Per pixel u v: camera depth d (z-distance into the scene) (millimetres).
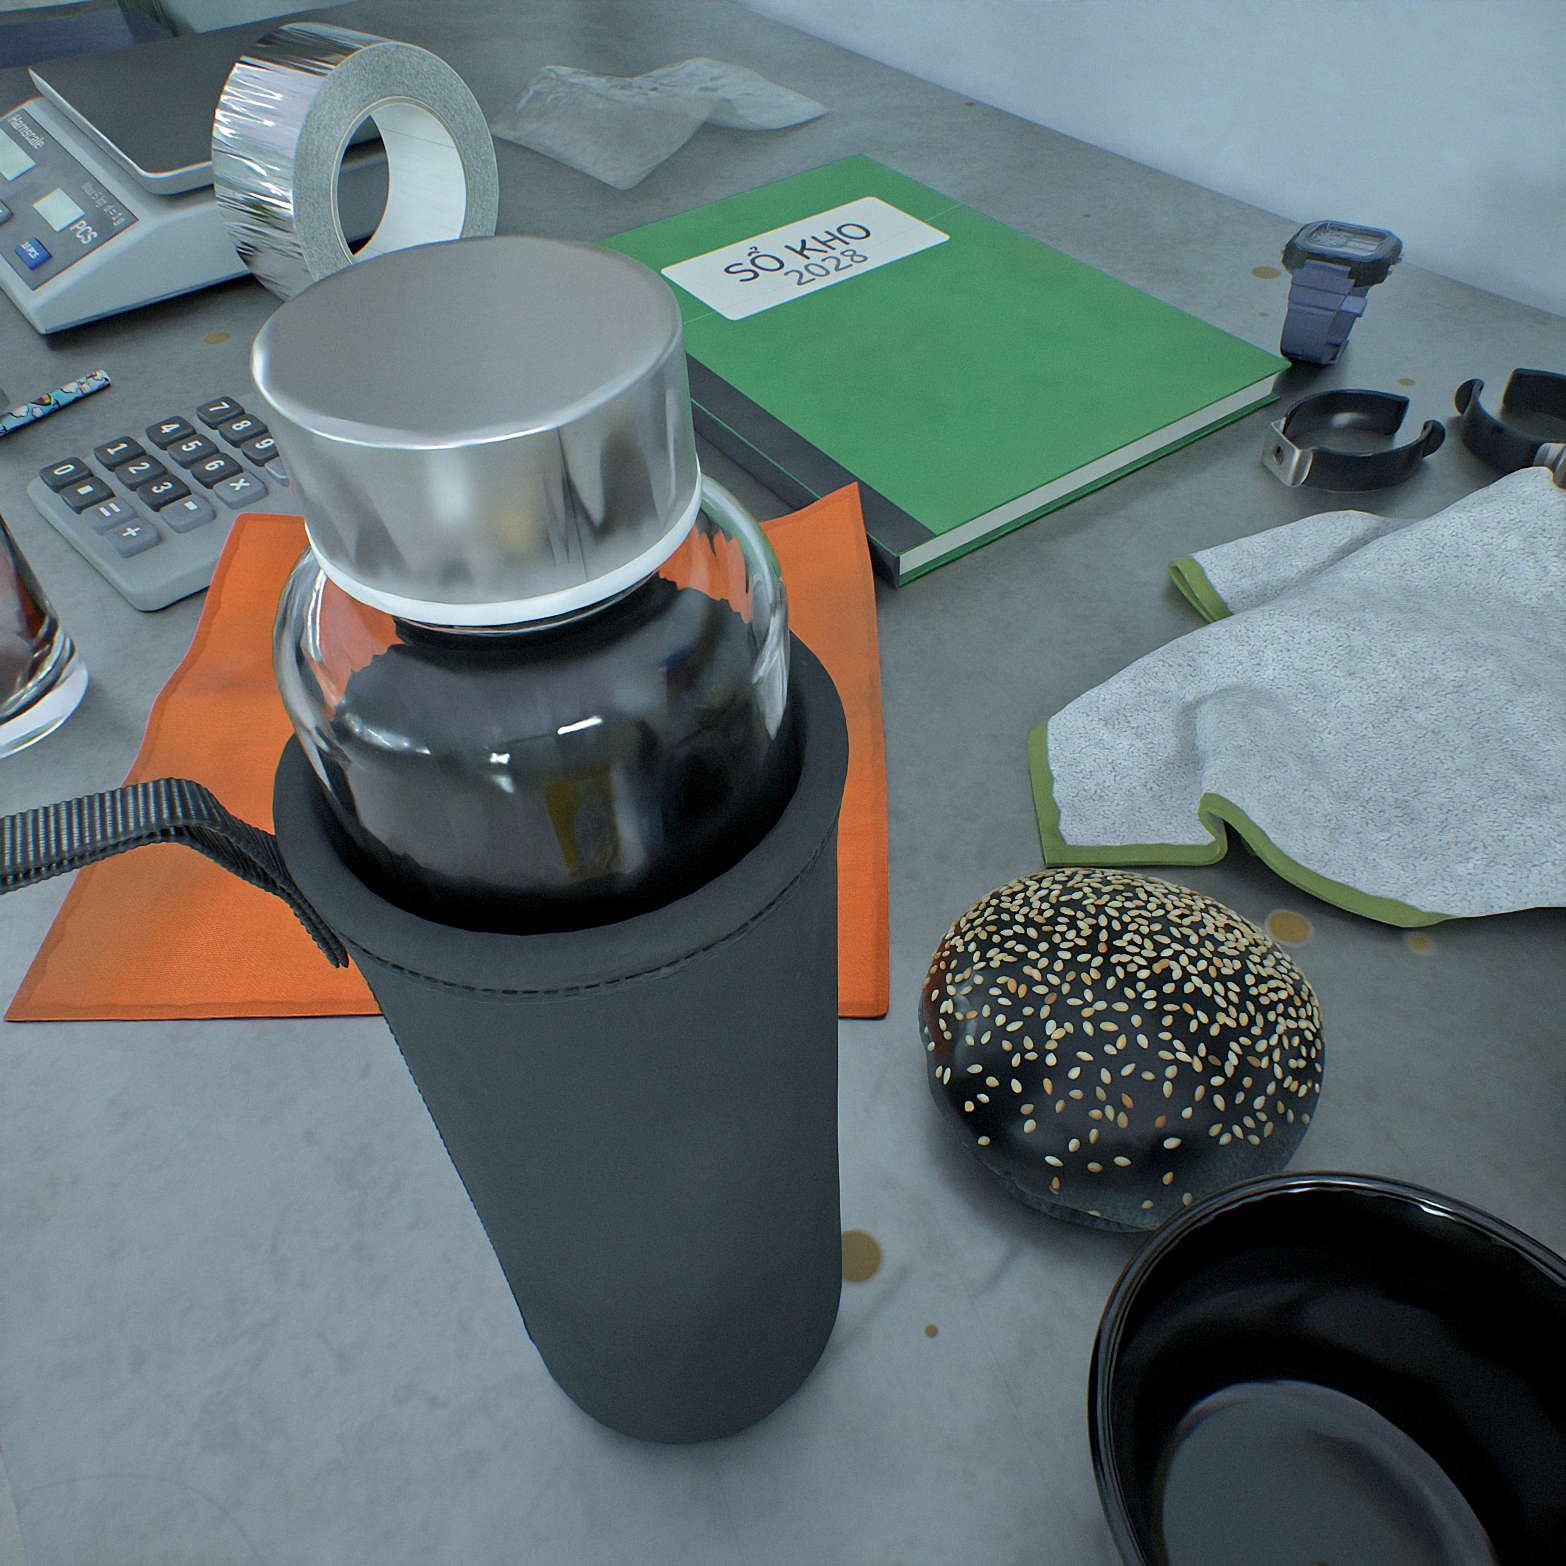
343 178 679
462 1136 196
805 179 710
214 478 533
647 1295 223
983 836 403
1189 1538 262
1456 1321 251
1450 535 446
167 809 155
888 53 889
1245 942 320
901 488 507
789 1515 276
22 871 150
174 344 644
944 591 487
